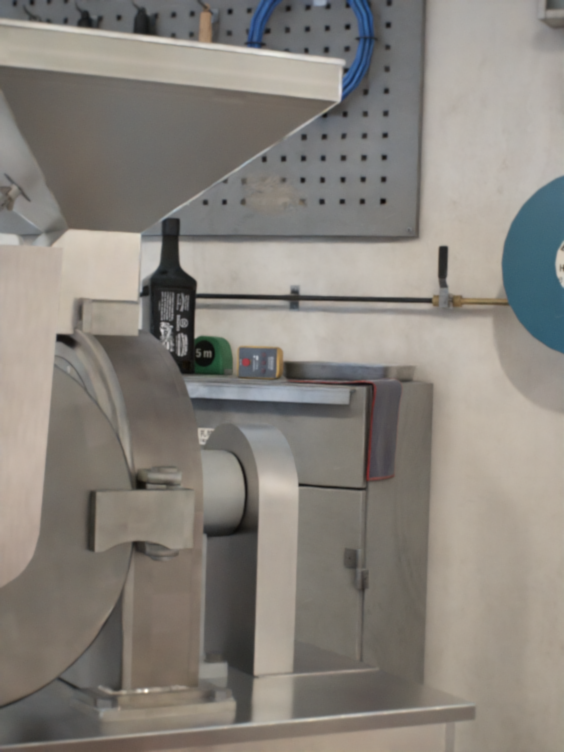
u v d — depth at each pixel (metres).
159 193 1.918
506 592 2.897
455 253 2.929
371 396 2.658
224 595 2.070
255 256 3.080
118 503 1.682
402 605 2.826
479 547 2.915
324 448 2.668
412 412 2.835
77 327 1.925
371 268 2.990
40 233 3.236
